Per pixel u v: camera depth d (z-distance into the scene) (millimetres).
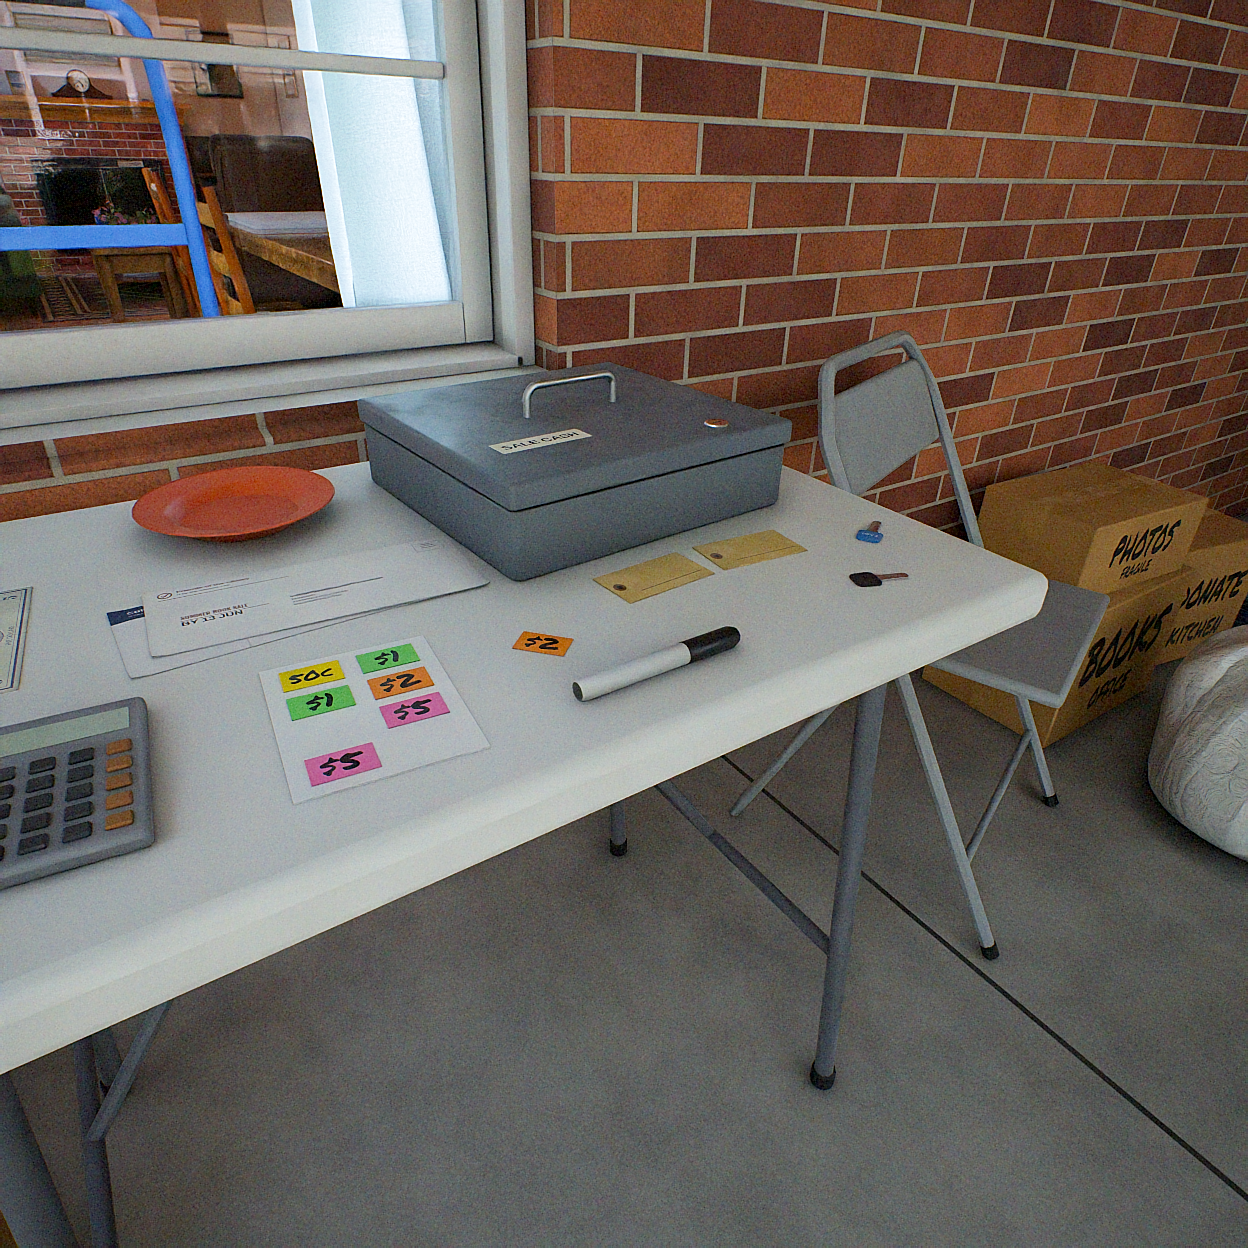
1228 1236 927
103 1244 671
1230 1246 918
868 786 791
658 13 981
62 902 376
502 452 676
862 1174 973
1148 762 1546
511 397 825
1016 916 1311
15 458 816
